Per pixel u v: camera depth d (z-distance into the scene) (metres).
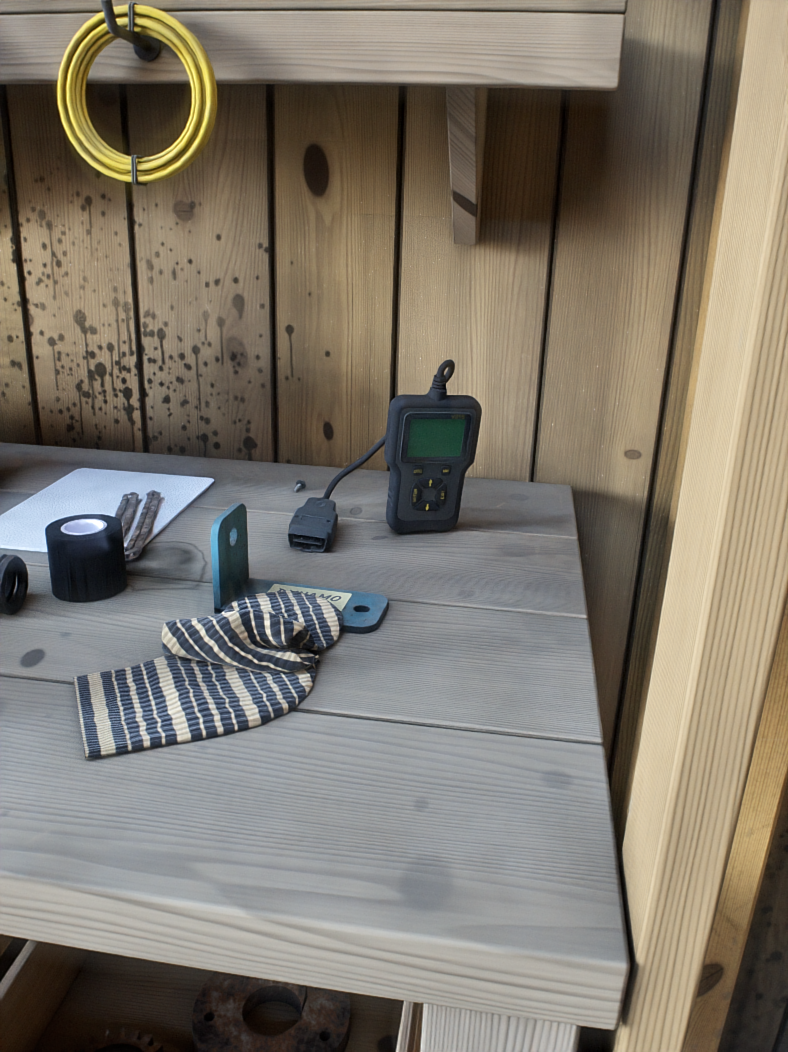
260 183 0.897
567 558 0.745
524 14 0.611
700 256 0.860
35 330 0.991
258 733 0.492
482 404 0.944
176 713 0.499
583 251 0.873
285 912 0.370
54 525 0.645
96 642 0.583
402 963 0.366
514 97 0.833
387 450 0.742
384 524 0.808
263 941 0.373
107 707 0.504
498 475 0.969
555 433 0.943
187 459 0.978
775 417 0.267
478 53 0.624
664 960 0.349
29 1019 0.817
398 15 0.623
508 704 0.529
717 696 0.304
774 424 0.268
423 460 0.748
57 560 0.628
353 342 0.942
